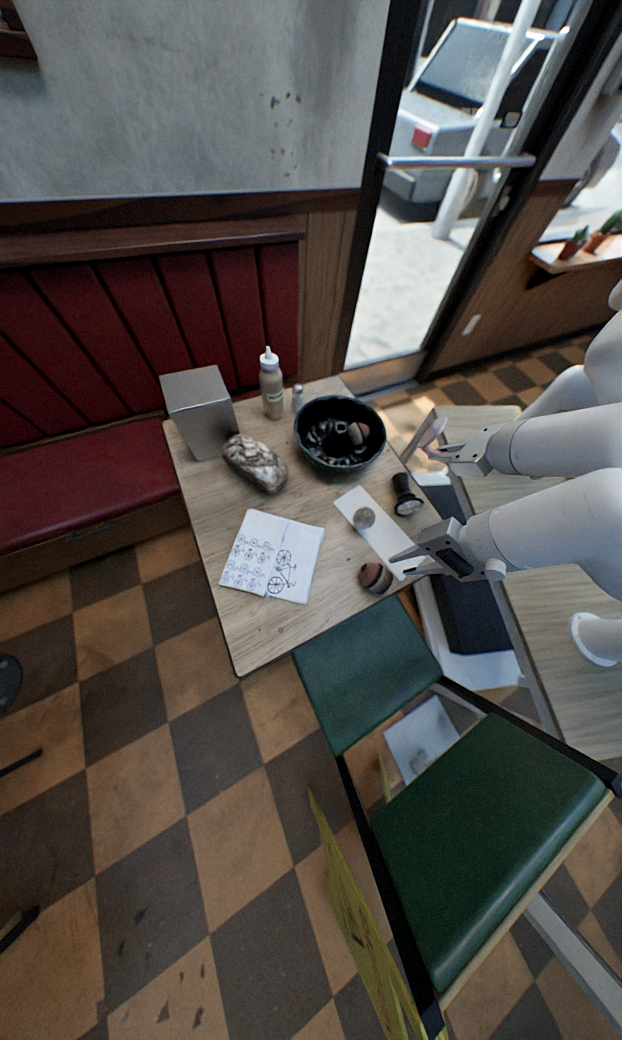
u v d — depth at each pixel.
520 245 1.297
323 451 0.680
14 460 0.914
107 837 0.843
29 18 0.447
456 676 1.000
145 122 0.575
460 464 0.381
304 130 0.684
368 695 0.689
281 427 0.712
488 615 1.015
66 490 0.881
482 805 0.399
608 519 0.186
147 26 0.493
